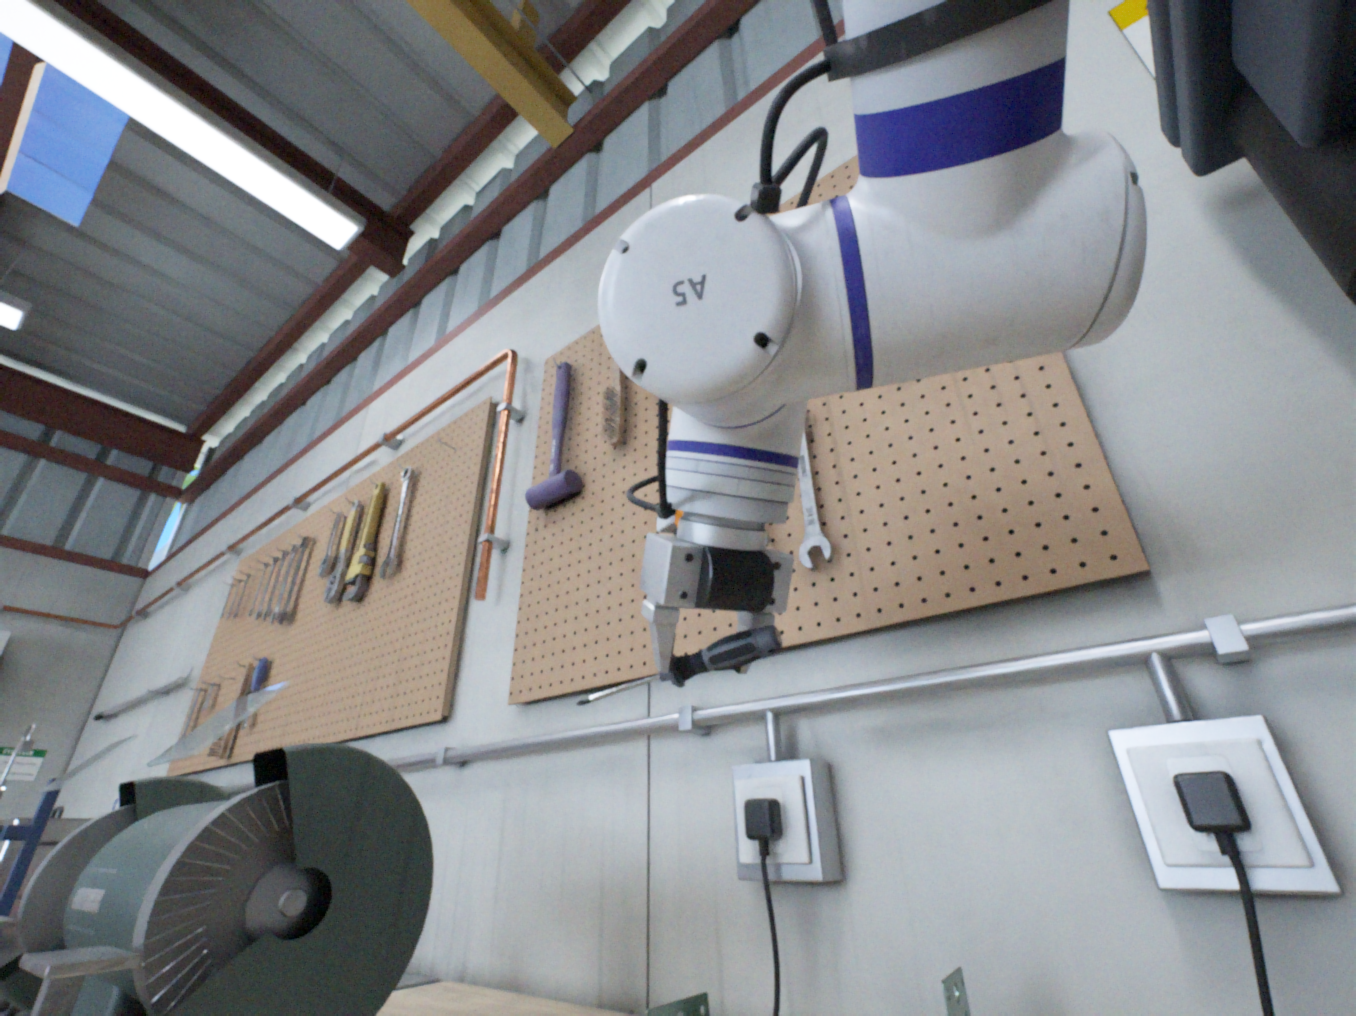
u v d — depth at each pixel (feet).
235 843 1.320
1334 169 1.513
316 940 1.327
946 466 2.351
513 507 4.347
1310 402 1.802
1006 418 2.272
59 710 10.172
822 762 2.263
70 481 11.353
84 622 10.624
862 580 2.399
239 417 12.750
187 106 5.906
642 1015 2.408
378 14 6.625
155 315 10.277
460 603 4.245
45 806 3.614
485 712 3.711
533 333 5.132
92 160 7.952
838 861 2.136
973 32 0.758
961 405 2.403
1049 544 2.029
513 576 4.041
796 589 2.570
